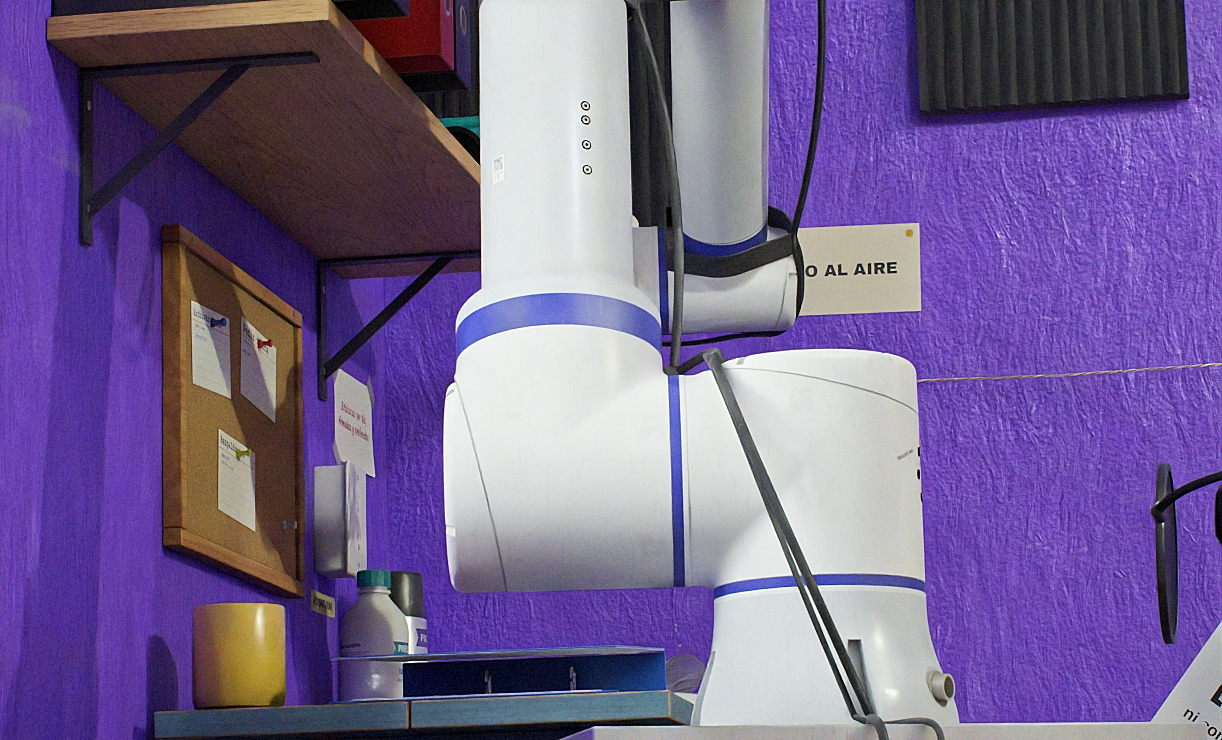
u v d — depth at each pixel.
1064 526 3.896
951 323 3.956
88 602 2.933
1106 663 3.863
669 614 3.952
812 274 3.991
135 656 3.053
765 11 3.041
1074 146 3.968
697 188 3.163
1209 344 3.905
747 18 3.023
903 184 3.993
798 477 2.572
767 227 3.240
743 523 2.578
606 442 2.579
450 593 3.997
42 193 2.874
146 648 3.086
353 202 3.506
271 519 3.471
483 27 2.775
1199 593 3.860
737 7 3.009
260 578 3.404
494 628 3.982
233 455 3.344
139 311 3.121
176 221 3.251
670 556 2.592
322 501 3.694
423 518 4.018
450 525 2.579
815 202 4.006
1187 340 3.910
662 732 2.386
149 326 3.149
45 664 2.816
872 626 2.557
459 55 3.126
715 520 2.577
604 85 2.731
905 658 2.561
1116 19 3.953
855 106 4.018
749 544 2.582
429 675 3.314
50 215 2.891
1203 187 3.936
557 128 2.700
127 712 3.022
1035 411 3.924
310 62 2.975
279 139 3.248
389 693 3.612
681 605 3.952
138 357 3.110
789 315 3.262
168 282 3.190
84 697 2.909
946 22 3.988
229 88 3.066
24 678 2.764
